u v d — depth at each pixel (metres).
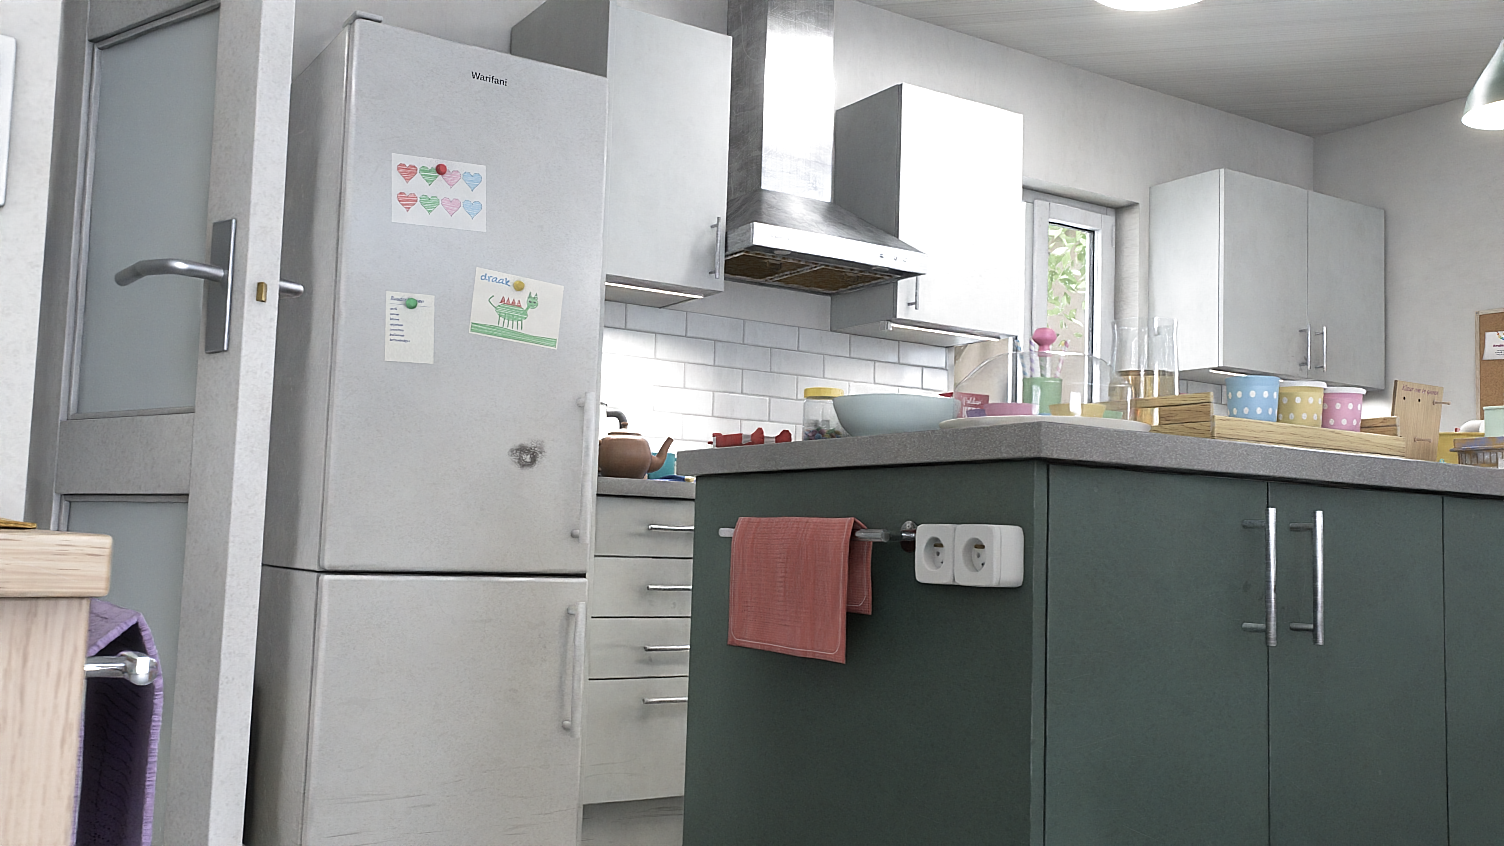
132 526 1.587
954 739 1.598
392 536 2.836
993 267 4.249
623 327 3.903
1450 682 1.930
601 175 3.147
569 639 3.041
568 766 3.024
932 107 4.146
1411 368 5.293
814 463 1.845
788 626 1.767
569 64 3.404
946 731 1.611
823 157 4.041
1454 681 1.935
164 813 1.493
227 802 1.427
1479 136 5.139
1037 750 1.497
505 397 2.989
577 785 3.034
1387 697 1.849
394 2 3.594
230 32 1.519
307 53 3.463
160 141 1.624
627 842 3.264
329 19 3.498
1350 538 1.824
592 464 3.097
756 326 4.153
